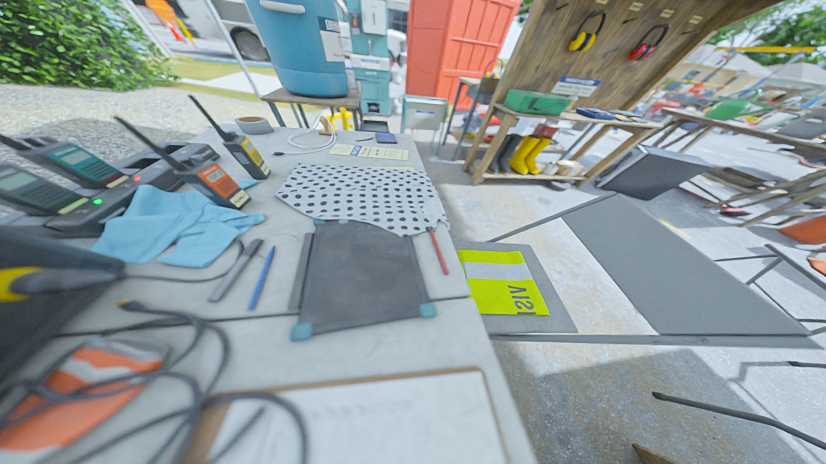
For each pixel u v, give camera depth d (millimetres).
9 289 179
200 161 326
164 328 242
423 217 426
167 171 407
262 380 214
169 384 204
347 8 2359
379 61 2591
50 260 214
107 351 194
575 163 1957
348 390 212
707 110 2186
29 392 171
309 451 179
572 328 544
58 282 187
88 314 242
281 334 248
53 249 217
